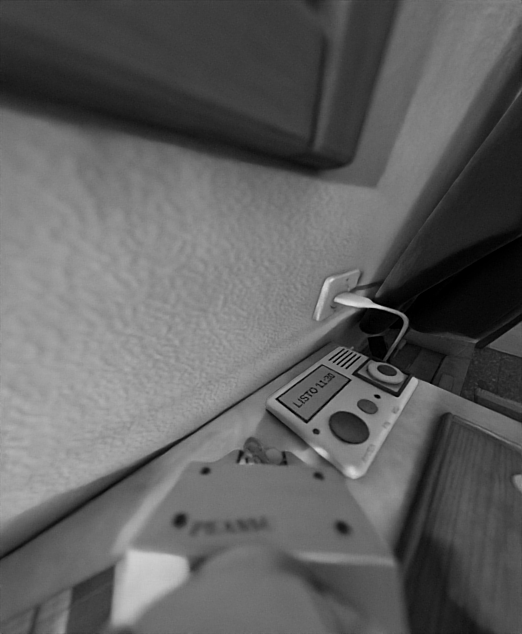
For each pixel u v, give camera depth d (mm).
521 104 192
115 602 124
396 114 140
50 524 159
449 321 314
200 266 110
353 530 84
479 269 264
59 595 125
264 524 86
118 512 163
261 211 115
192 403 192
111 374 114
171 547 76
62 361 93
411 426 233
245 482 116
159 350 127
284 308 200
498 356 1416
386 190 193
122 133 64
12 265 65
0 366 79
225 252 115
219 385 206
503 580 132
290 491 109
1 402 86
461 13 124
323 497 104
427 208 306
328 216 158
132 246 84
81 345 94
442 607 123
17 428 97
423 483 176
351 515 93
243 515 91
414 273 299
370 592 69
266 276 152
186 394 176
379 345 677
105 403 123
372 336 814
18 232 62
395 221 254
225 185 93
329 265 208
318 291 228
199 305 126
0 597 126
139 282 94
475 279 270
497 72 198
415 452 208
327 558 73
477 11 132
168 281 103
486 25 146
